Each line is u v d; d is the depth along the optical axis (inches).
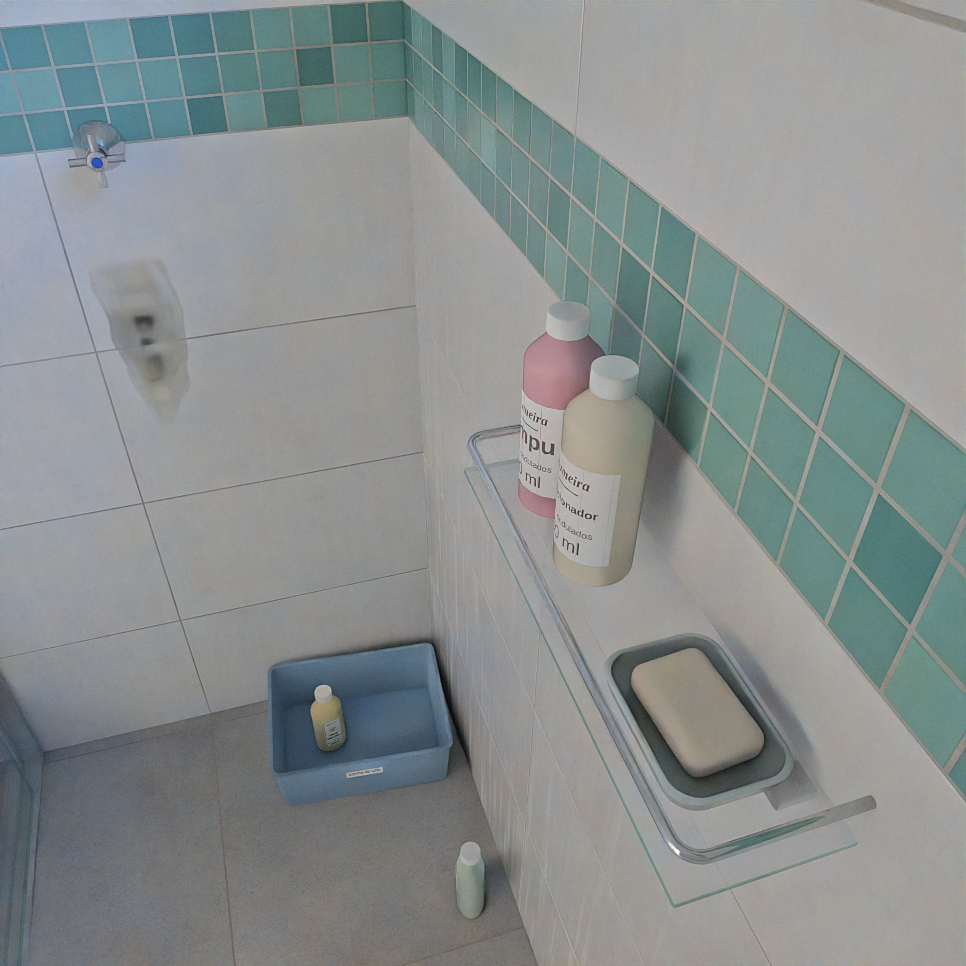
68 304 48.70
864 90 14.85
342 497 63.31
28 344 49.38
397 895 61.37
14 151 43.12
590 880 41.22
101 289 48.76
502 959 57.99
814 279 17.17
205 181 46.91
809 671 19.95
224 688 71.94
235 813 66.20
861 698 18.22
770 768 20.27
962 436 14.24
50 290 47.91
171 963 57.52
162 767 69.25
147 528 59.75
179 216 47.63
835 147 15.84
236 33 42.96
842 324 16.62
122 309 49.82
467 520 52.66
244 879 62.16
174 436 55.99
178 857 63.38
